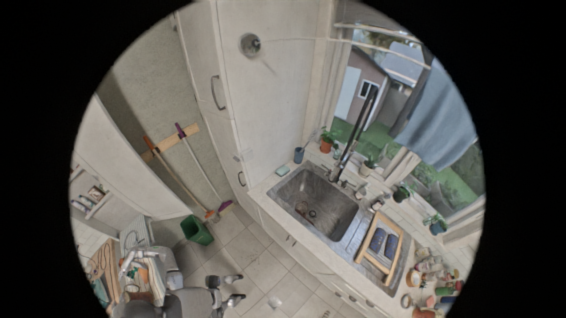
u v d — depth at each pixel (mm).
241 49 268
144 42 206
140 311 154
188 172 1017
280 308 1071
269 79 444
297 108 708
